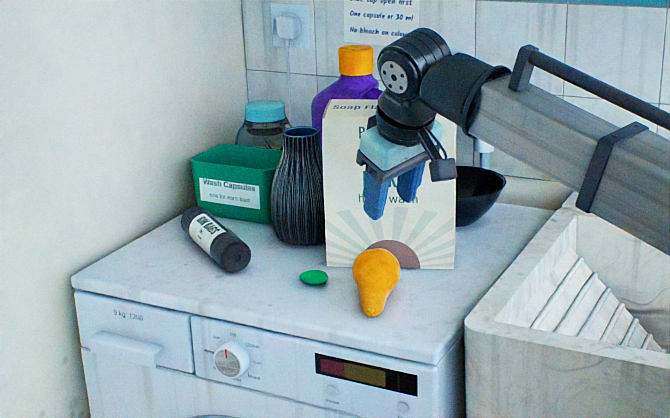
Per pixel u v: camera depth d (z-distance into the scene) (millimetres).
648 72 1605
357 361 1313
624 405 1182
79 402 1649
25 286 1500
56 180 1529
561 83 1677
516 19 1676
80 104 1554
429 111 1137
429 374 1267
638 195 934
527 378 1230
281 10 1875
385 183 1206
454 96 1046
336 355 1326
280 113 1790
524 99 1012
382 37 1799
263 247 1595
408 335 1298
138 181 1709
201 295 1434
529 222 1659
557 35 1653
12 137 1435
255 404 1429
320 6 1836
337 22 1831
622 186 943
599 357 1174
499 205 1739
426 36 1095
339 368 1330
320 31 1854
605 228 1588
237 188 1682
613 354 1173
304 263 1530
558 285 1488
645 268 1579
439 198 1453
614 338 1497
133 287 1468
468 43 1728
